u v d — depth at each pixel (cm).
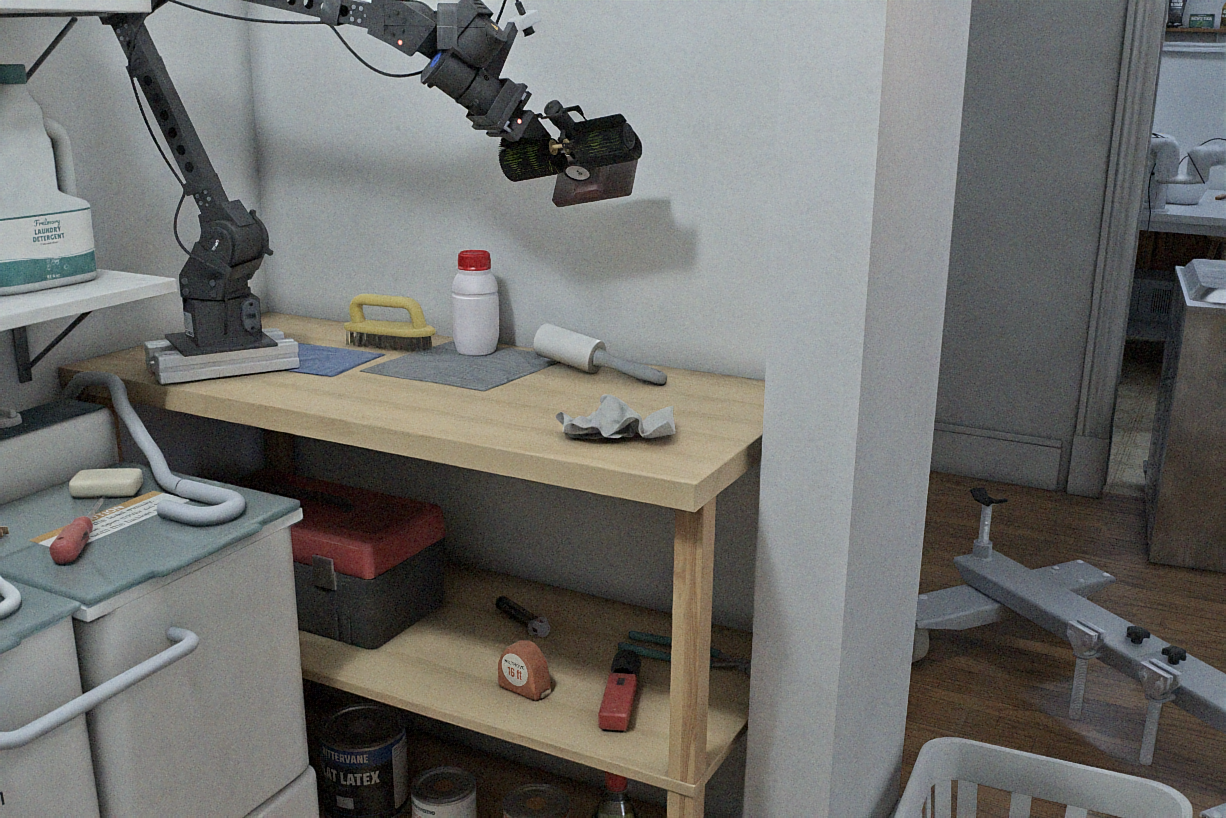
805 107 139.1
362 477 227.2
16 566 144.9
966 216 390.4
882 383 154.1
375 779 205.5
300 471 234.3
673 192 183.2
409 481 222.1
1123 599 319.9
